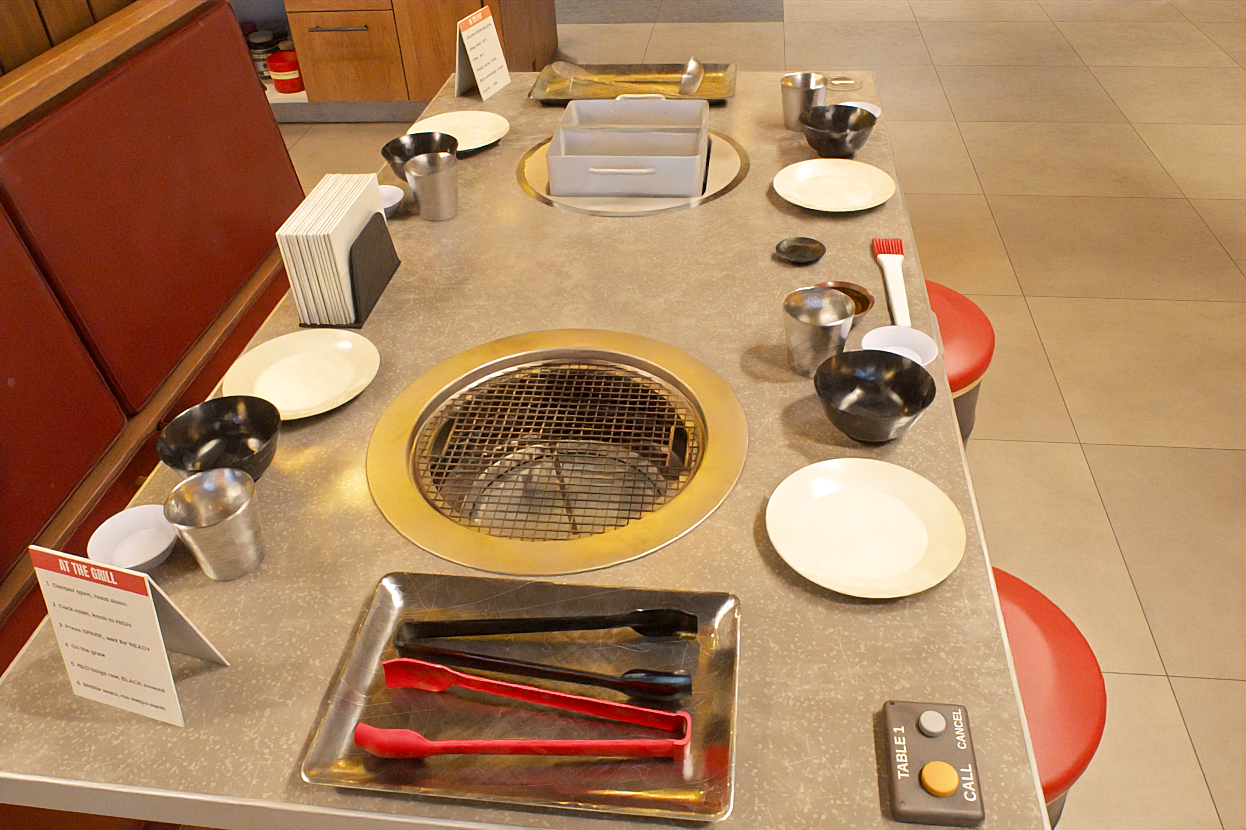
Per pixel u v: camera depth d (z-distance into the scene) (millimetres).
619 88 1745
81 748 714
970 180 3066
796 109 1534
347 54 3490
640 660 750
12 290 1276
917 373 954
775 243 1274
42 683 763
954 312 1652
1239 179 2996
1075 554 1802
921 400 940
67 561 683
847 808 651
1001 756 676
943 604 786
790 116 1550
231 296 1783
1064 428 2089
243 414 970
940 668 737
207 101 1722
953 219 2864
